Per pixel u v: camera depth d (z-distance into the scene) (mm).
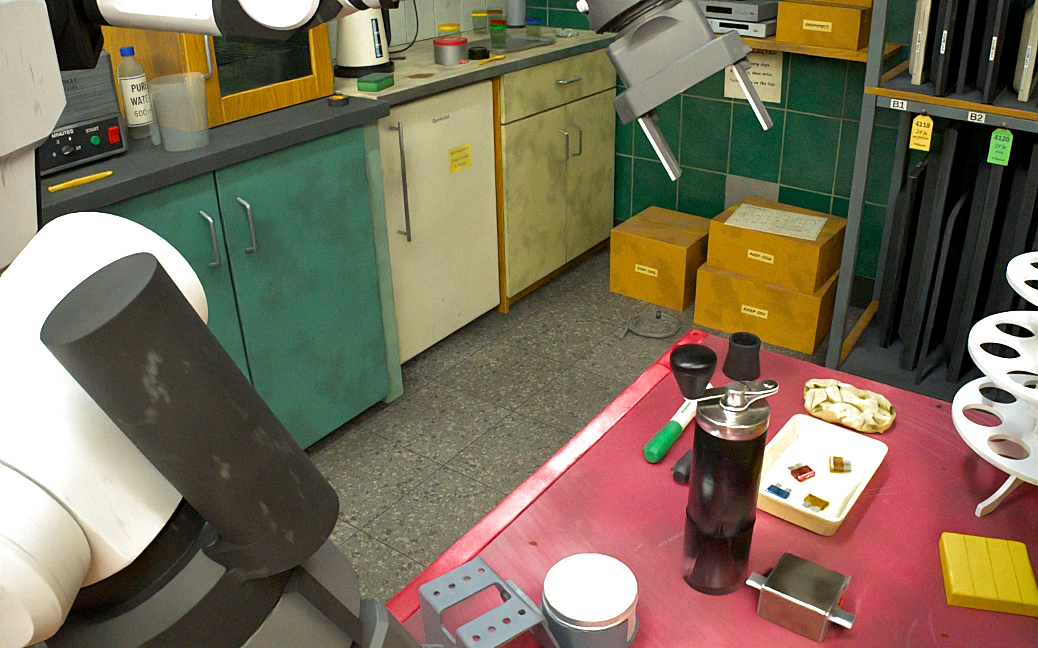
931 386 2299
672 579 614
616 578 564
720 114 2945
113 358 183
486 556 637
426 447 2179
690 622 575
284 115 1920
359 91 2145
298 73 2131
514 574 620
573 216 3067
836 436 749
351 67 2304
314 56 2017
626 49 669
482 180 2601
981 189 2086
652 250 2865
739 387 547
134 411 192
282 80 2178
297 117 1898
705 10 2581
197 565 227
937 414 807
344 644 271
